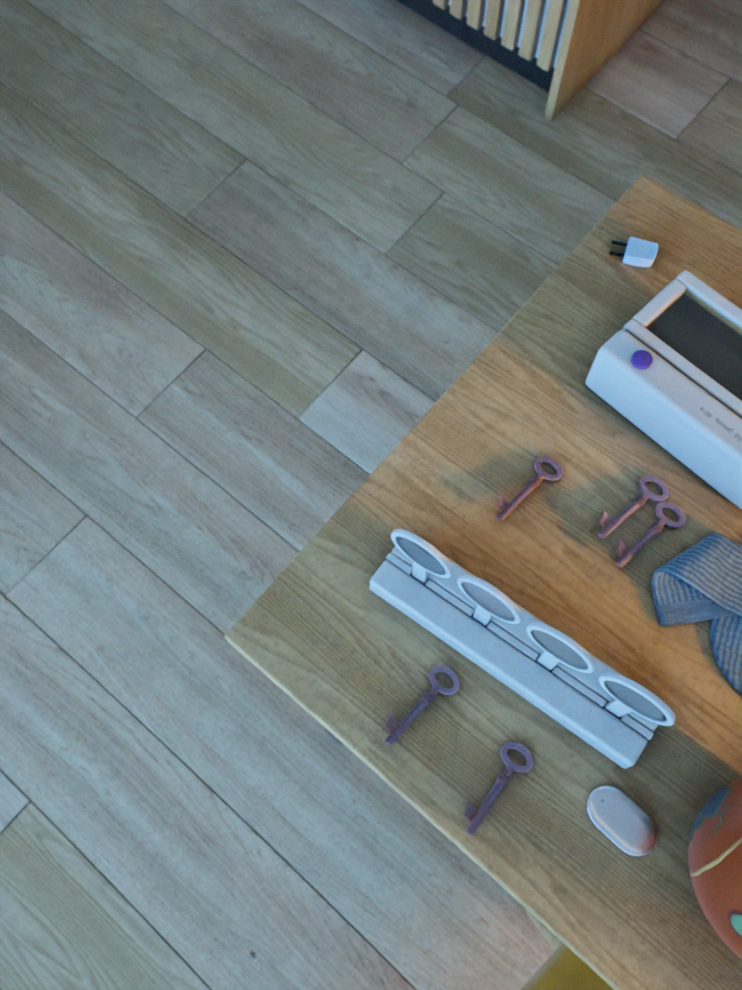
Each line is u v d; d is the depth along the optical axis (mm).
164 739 1459
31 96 1967
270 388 1690
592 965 658
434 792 703
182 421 1671
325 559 776
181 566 1566
